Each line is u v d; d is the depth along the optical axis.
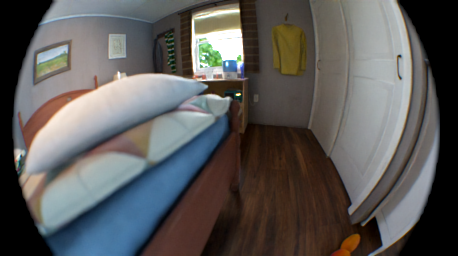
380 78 0.304
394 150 0.193
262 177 0.960
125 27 1.172
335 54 0.801
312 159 1.078
